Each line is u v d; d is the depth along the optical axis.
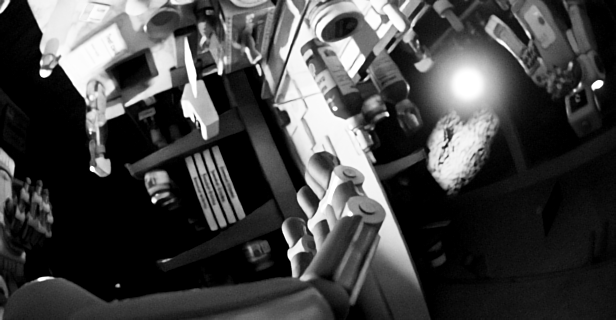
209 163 0.796
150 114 0.913
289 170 0.931
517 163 0.187
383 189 0.426
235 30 0.537
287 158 0.903
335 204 0.064
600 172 0.086
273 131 0.942
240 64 0.680
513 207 0.201
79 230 3.101
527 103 0.157
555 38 0.100
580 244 0.110
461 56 0.209
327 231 0.089
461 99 0.231
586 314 0.072
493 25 0.157
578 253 0.111
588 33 0.060
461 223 0.282
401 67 0.293
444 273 0.333
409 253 0.410
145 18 0.425
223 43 0.583
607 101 0.065
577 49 0.081
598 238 0.085
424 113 0.289
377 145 0.399
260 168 0.786
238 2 0.459
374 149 0.410
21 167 1.292
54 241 2.797
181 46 0.550
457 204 0.282
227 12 0.485
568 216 0.129
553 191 0.148
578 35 0.073
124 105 0.663
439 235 0.327
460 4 0.178
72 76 0.406
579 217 0.114
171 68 0.637
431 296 0.375
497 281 0.232
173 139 1.160
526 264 0.186
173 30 0.485
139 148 2.761
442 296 0.346
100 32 0.367
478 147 0.230
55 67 0.950
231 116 0.804
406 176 0.360
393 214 0.422
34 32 0.556
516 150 0.185
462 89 0.225
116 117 1.966
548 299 0.145
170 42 0.549
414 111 0.303
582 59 0.080
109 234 3.296
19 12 0.317
